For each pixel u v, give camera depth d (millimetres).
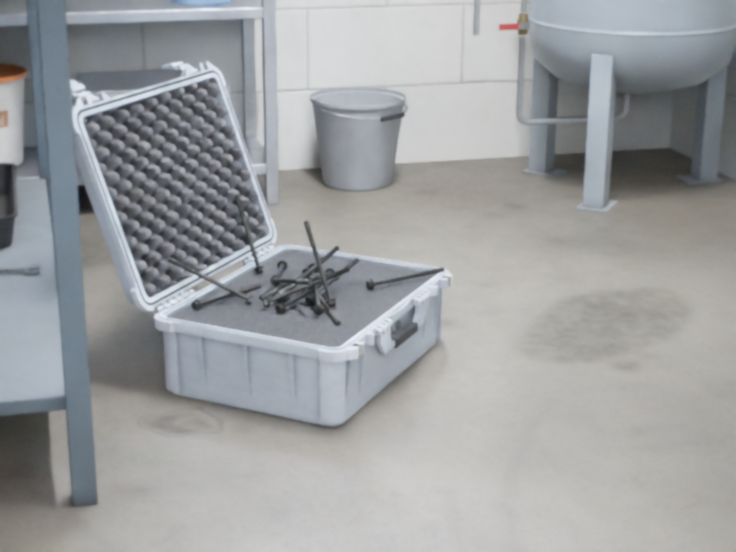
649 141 4546
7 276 2685
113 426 2460
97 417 2497
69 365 2094
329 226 3669
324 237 3573
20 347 2327
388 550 2050
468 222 3713
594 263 3378
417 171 4245
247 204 2899
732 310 3060
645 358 2785
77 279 2054
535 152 4208
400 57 4234
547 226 3681
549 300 3117
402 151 4334
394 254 3438
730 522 2138
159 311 2568
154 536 2086
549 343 2862
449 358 2779
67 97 1965
